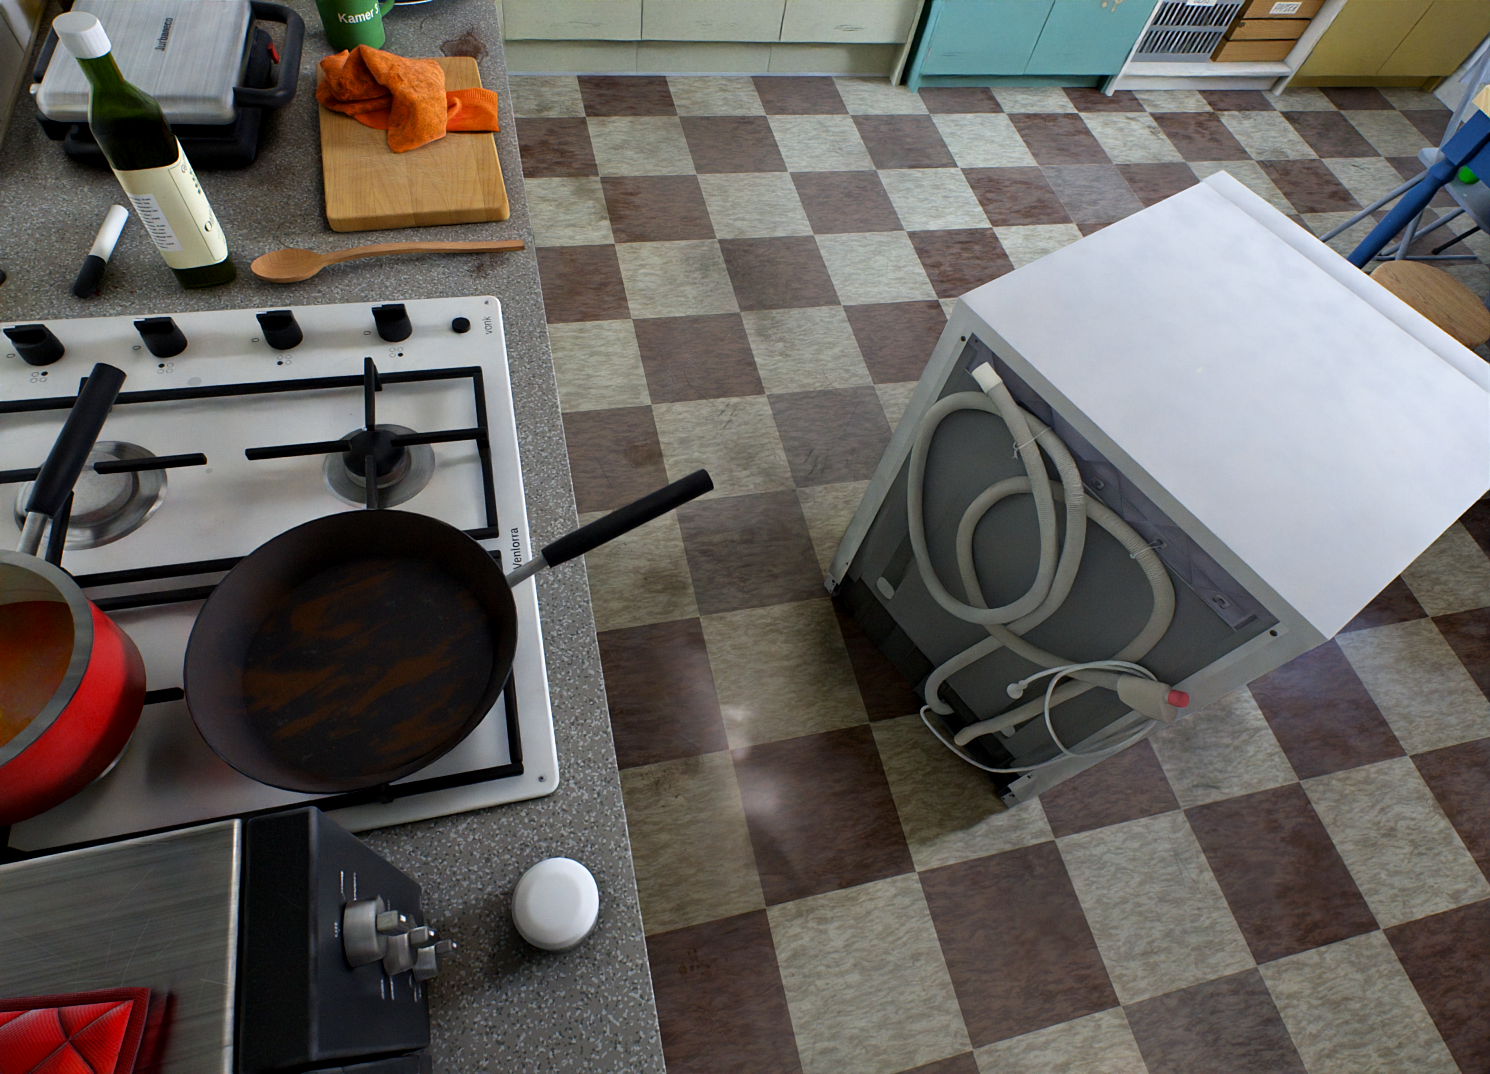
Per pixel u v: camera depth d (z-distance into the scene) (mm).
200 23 1004
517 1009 610
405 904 562
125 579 712
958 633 1502
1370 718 1884
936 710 1663
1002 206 2688
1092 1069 1444
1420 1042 1540
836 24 2725
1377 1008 1561
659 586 1812
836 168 2672
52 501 607
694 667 1726
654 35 2624
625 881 664
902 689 1765
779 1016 1420
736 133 2696
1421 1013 1567
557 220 2369
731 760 1637
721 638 1769
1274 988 1554
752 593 1834
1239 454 1036
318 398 853
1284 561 958
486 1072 530
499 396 886
